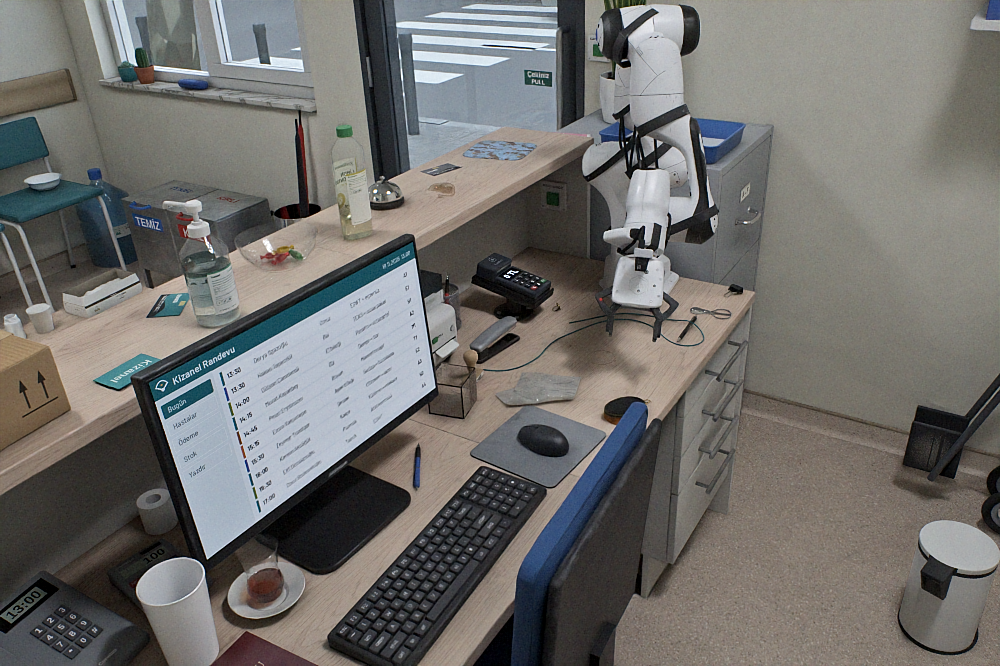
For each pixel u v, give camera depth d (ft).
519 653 3.595
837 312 8.628
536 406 5.599
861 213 8.073
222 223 11.424
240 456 3.885
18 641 3.772
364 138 11.046
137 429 4.652
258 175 12.479
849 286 8.444
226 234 11.526
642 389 5.730
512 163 6.656
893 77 7.422
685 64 8.358
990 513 7.713
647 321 6.592
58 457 3.539
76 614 3.923
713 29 8.067
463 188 6.167
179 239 11.935
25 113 13.154
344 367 4.359
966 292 7.874
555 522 3.592
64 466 4.316
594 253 7.914
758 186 8.051
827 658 6.641
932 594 6.422
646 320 6.607
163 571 3.778
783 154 8.226
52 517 4.323
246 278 4.900
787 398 9.367
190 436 3.633
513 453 5.132
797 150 8.138
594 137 7.926
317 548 4.428
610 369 5.978
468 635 3.928
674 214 5.715
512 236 7.731
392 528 4.600
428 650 3.861
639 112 5.594
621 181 6.457
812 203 8.282
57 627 3.852
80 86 13.810
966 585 6.270
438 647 3.873
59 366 4.070
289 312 3.978
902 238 7.971
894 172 7.756
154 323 4.435
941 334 8.164
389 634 3.861
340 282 4.225
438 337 5.925
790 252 8.619
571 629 3.752
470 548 4.339
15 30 12.752
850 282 8.421
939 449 7.814
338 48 10.625
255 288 4.772
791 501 8.294
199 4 11.968
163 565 3.769
